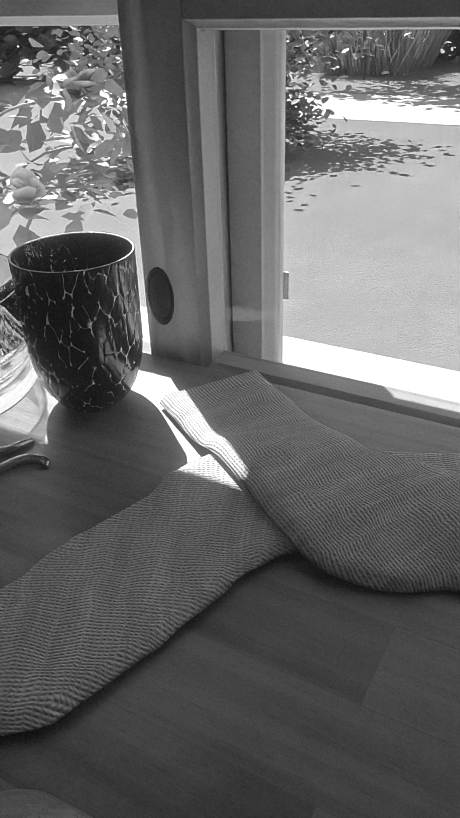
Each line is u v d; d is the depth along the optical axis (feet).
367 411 1.423
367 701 0.851
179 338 1.644
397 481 1.131
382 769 0.778
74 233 1.427
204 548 1.052
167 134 1.406
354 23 1.156
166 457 1.305
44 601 0.970
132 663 0.893
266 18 1.208
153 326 1.667
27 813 0.572
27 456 1.295
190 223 1.479
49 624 0.935
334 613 0.971
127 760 0.796
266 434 1.269
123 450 1.330
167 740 0.815
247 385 1.474
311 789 0.761
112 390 1.391
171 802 0.753
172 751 0.803
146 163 1.462
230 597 1.003
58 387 1.370
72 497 1.211
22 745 0.816
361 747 0.801
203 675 0.891
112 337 1.323
